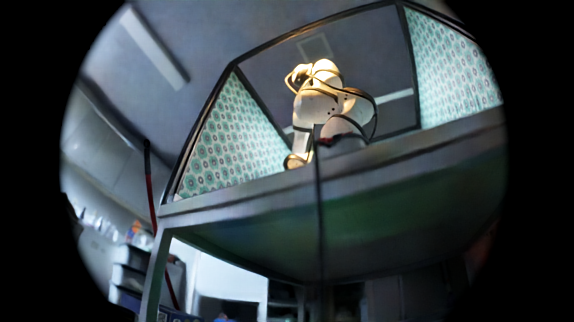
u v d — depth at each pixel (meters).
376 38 1.794
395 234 0.482
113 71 2.021
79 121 1.789
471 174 0.286
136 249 1.230
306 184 0.315
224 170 0.778
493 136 0.199
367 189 0.268
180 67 2.112
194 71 2.167
